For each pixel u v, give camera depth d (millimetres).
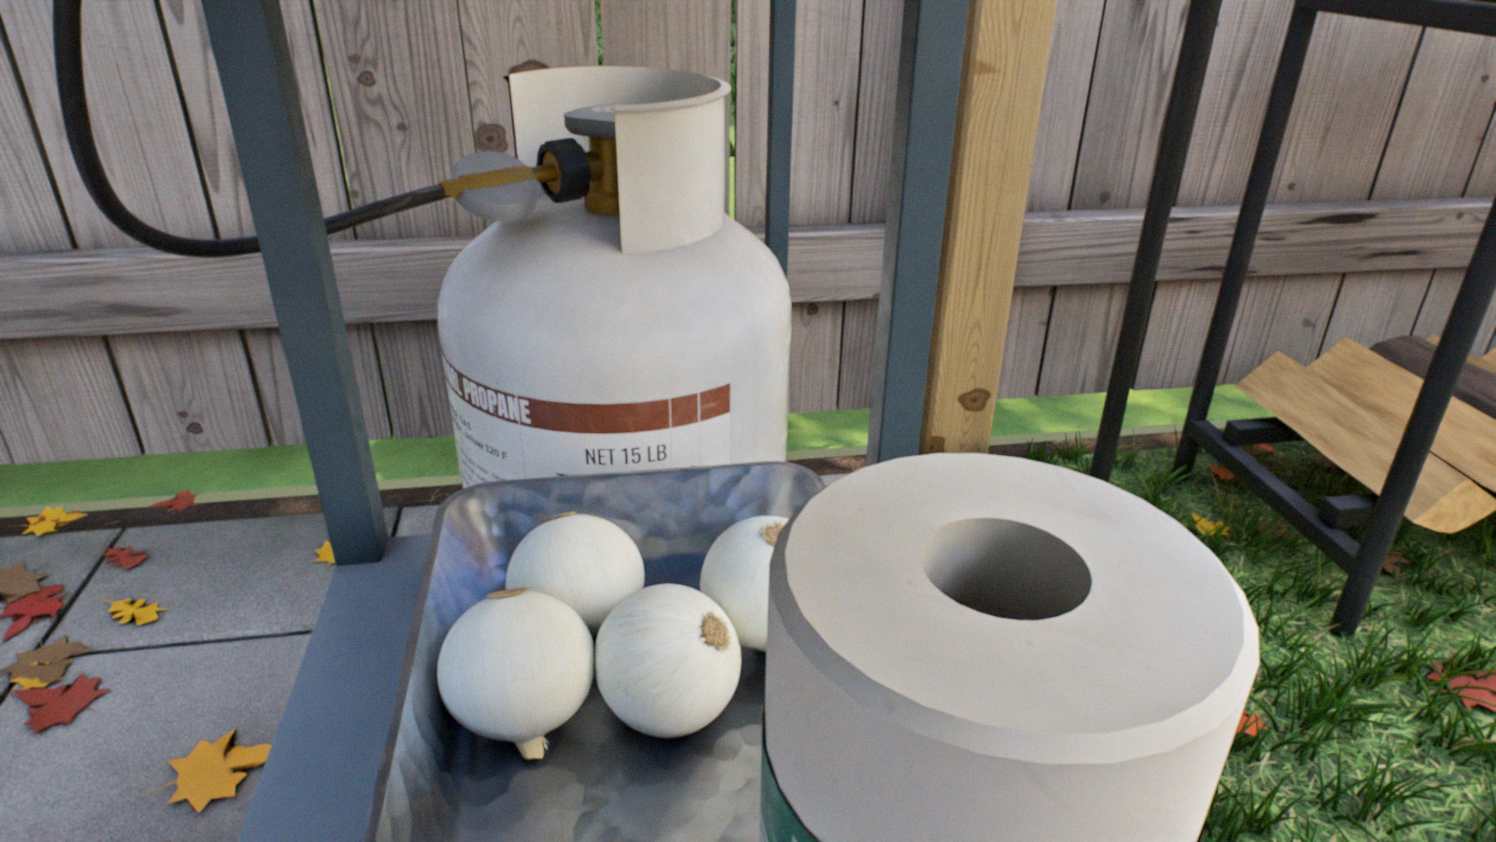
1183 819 209
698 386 738
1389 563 1074
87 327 1039
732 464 680
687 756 524
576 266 724
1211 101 1176
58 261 1004
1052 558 252
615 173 778
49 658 904
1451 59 1206
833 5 1049
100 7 936
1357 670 928
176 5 947
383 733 547
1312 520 996
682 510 675
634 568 577
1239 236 1079
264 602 984
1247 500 1195
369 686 579
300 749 535
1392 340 1179
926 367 688
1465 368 1100
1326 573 1065
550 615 504
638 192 711
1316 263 1268
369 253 1053
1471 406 1054
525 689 480
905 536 247
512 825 483
